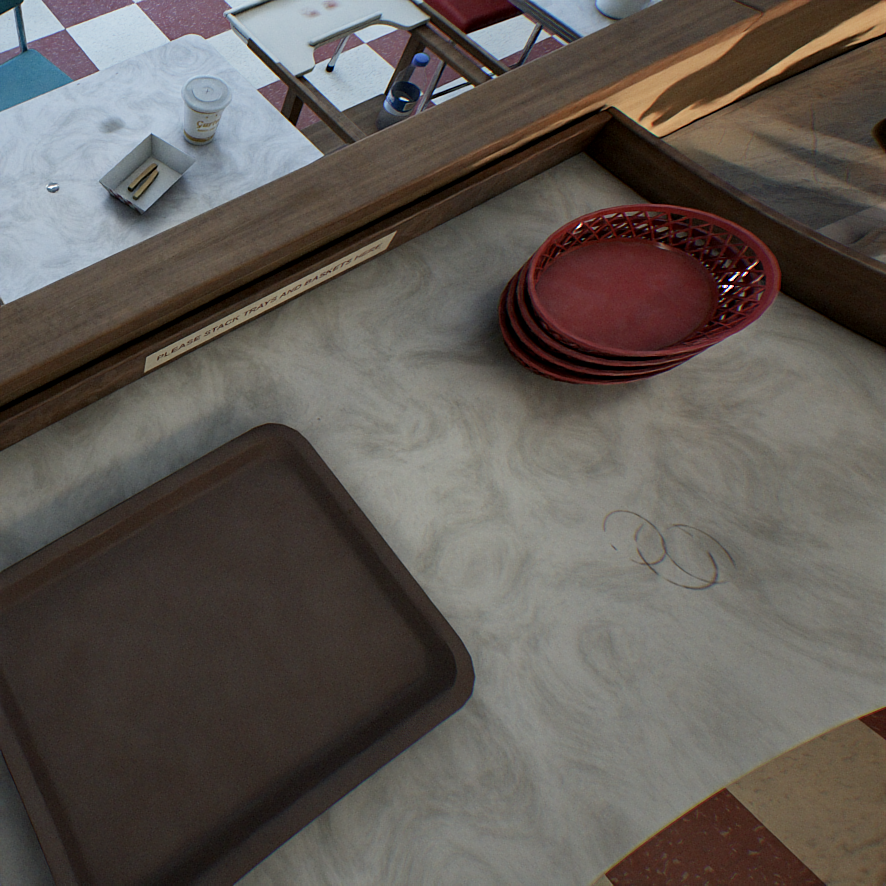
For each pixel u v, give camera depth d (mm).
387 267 969
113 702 691
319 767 661
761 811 1595
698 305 836
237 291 884
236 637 720
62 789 656
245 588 744
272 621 728
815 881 1561
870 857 1587
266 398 870
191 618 729
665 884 1528
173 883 618
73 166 1462
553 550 782
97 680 700
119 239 1368
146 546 764
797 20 1139
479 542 785
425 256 978
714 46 1062
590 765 689
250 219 808
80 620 727
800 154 1279
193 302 843
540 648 734
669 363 798
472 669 693
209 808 650
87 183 1439
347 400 869
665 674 728
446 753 687
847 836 1596
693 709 716
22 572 734
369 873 644
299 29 1715
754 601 765
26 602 736
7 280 1319
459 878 646
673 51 947
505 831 662
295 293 922
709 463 834
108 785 658
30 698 692
